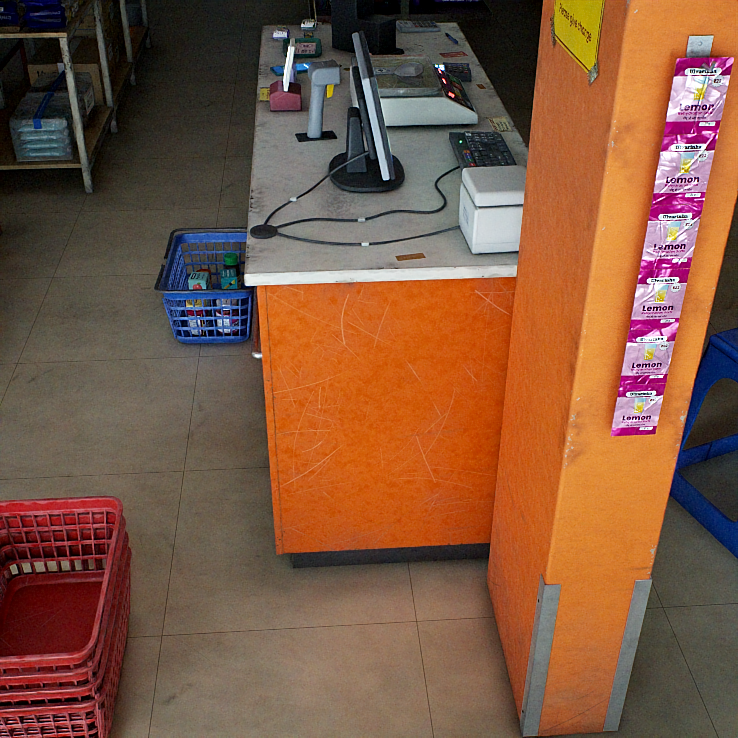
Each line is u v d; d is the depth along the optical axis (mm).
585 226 1442
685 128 1283
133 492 2692
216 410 3012
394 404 2168
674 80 1245
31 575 2205
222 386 3121
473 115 2622
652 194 1364
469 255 2015
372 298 2012
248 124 5135
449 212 2191
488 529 2403
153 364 3226
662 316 1443
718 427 2946
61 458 2815
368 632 2282
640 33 1237
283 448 2213
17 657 1767
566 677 1942
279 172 2381
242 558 2482
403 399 2162
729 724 2075
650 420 1553
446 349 2096
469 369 2130
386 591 2389
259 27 6748
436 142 2553
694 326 1494
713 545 2525
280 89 2723
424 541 2409
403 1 4573
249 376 3168
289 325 2033
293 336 2049
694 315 1482
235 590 2391
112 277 3727
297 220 2140
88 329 3410
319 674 2181
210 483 2725
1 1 3989
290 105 2737
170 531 2564
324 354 2080
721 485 2723
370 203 2230
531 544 1889
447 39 3373
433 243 2061
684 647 2247
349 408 2165
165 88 5631
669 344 1474
